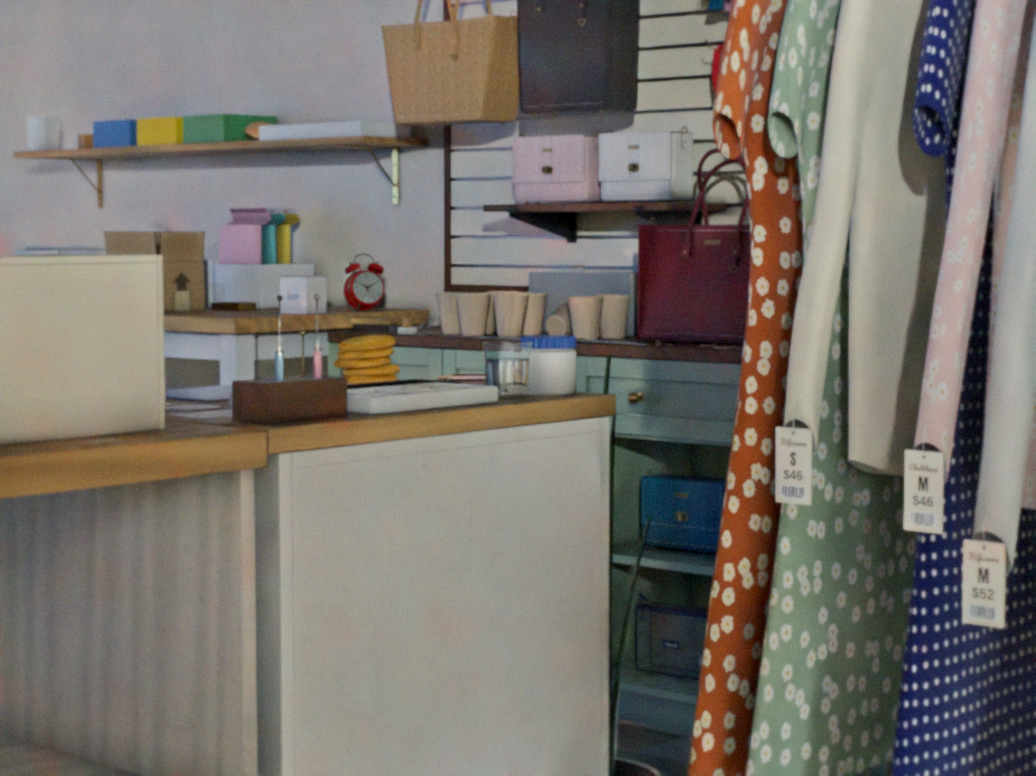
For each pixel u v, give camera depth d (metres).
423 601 2.322
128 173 6.213
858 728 2.210
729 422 4.215
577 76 4.636
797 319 1.986
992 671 2.072
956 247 1.878
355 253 5.566
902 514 2.263
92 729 2.299
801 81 2.061
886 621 2.248
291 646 2.168
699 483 4.464
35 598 2.358
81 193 6.377
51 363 2.009
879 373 2.067
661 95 4.811
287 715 2.169
